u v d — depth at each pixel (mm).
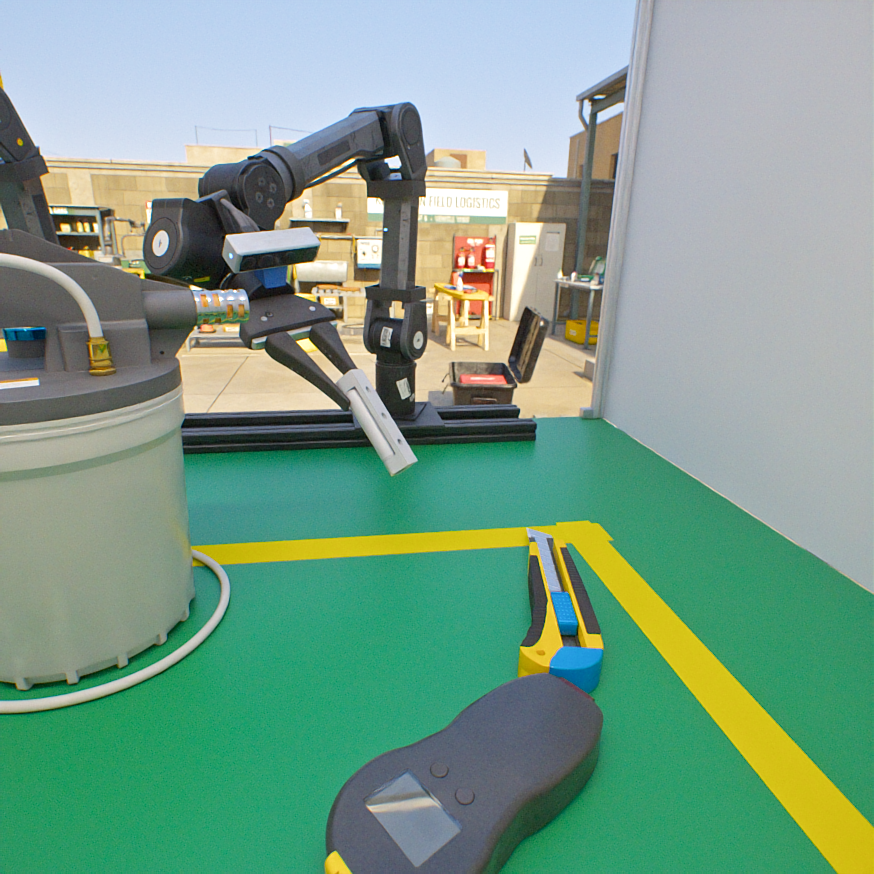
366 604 501
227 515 656
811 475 597
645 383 908
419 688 408
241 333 544
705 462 768
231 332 6484
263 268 543
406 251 836
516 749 323
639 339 921
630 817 319
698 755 359
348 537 613
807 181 589
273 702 393
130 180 8164
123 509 389
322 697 398
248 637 456
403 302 859
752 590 533
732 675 426
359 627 471
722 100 710
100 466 369
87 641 397
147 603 422
